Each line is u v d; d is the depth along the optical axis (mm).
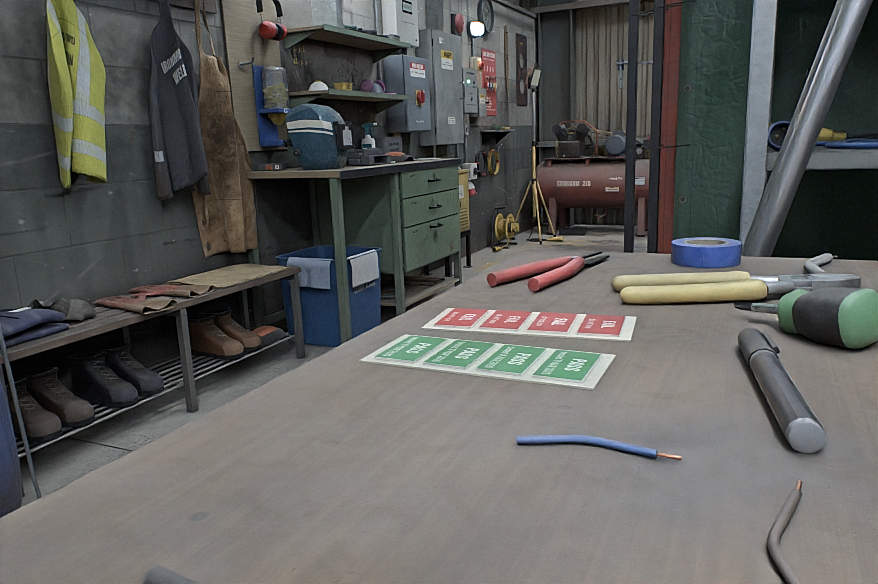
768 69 1083
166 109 2924
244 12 3370
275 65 3597
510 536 219
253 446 291
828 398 319
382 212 3760
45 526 237
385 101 4502
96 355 2520
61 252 2583
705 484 246
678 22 1876
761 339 366
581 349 404
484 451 278
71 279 2626
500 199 6773
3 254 2391
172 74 2895
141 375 2584
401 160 3988
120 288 2825
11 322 2122
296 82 3781
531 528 223
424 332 453
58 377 2601
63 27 2451
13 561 217
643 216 6721
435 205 4093
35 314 2185
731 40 1763
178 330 2656
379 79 4547
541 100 7610
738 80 1776
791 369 358
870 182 1700
